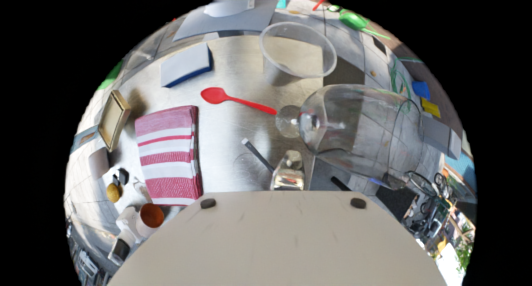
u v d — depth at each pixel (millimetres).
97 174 86
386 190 1031
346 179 920
